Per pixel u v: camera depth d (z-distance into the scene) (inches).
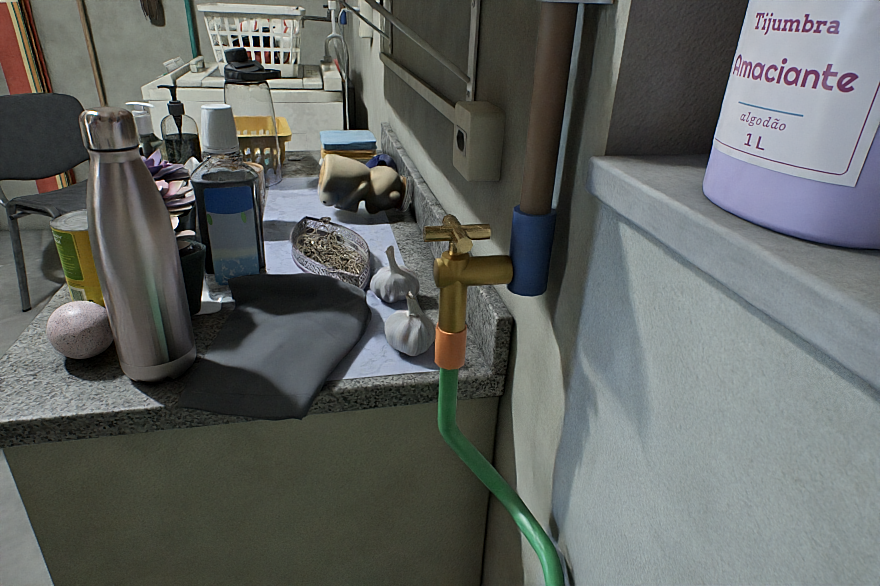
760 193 10.10
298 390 21.98
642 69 14.27
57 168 94.65
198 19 113.83
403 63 46.59
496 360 23.56
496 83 23.53
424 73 38.26
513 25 21.22
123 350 21.61
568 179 17.32
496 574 27.92
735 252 9.89
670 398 12.82
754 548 10.58
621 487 15.25
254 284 27.58
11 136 87.96
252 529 25.71
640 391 14.03
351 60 104.05
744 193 10.42
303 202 42.97
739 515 10.90
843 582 8.80
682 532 12.71
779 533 9.96
